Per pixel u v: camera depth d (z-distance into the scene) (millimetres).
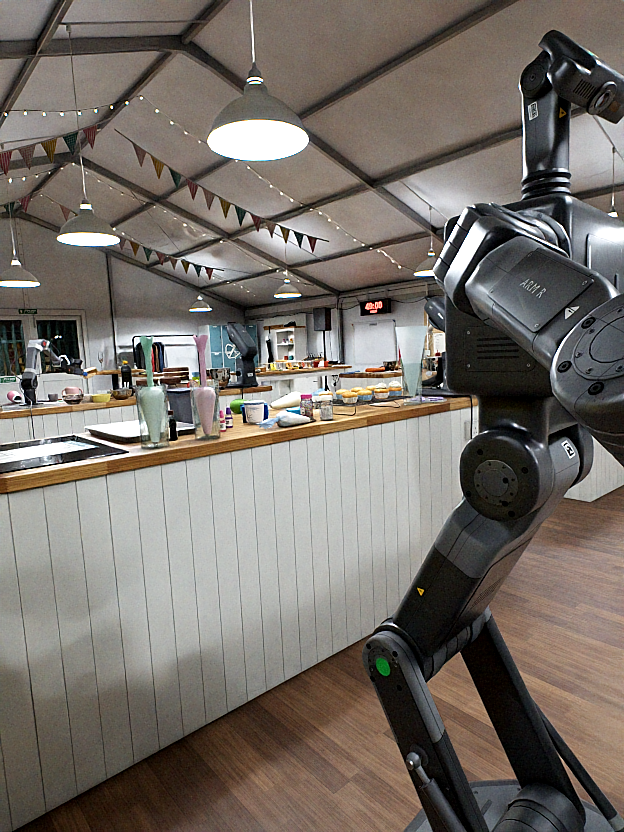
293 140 2151
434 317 2708
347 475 2054
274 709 1773
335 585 2051
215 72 4547
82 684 1444
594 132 4432
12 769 1344
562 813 928
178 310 11019
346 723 1690
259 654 1832
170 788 1469
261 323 11702
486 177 5343
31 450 1630
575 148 4659
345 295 9519
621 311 313
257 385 4216
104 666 1481
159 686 1594
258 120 1858
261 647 1836
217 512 1686
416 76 4234
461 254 556
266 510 1811
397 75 4269
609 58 3703
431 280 8126
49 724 1395
